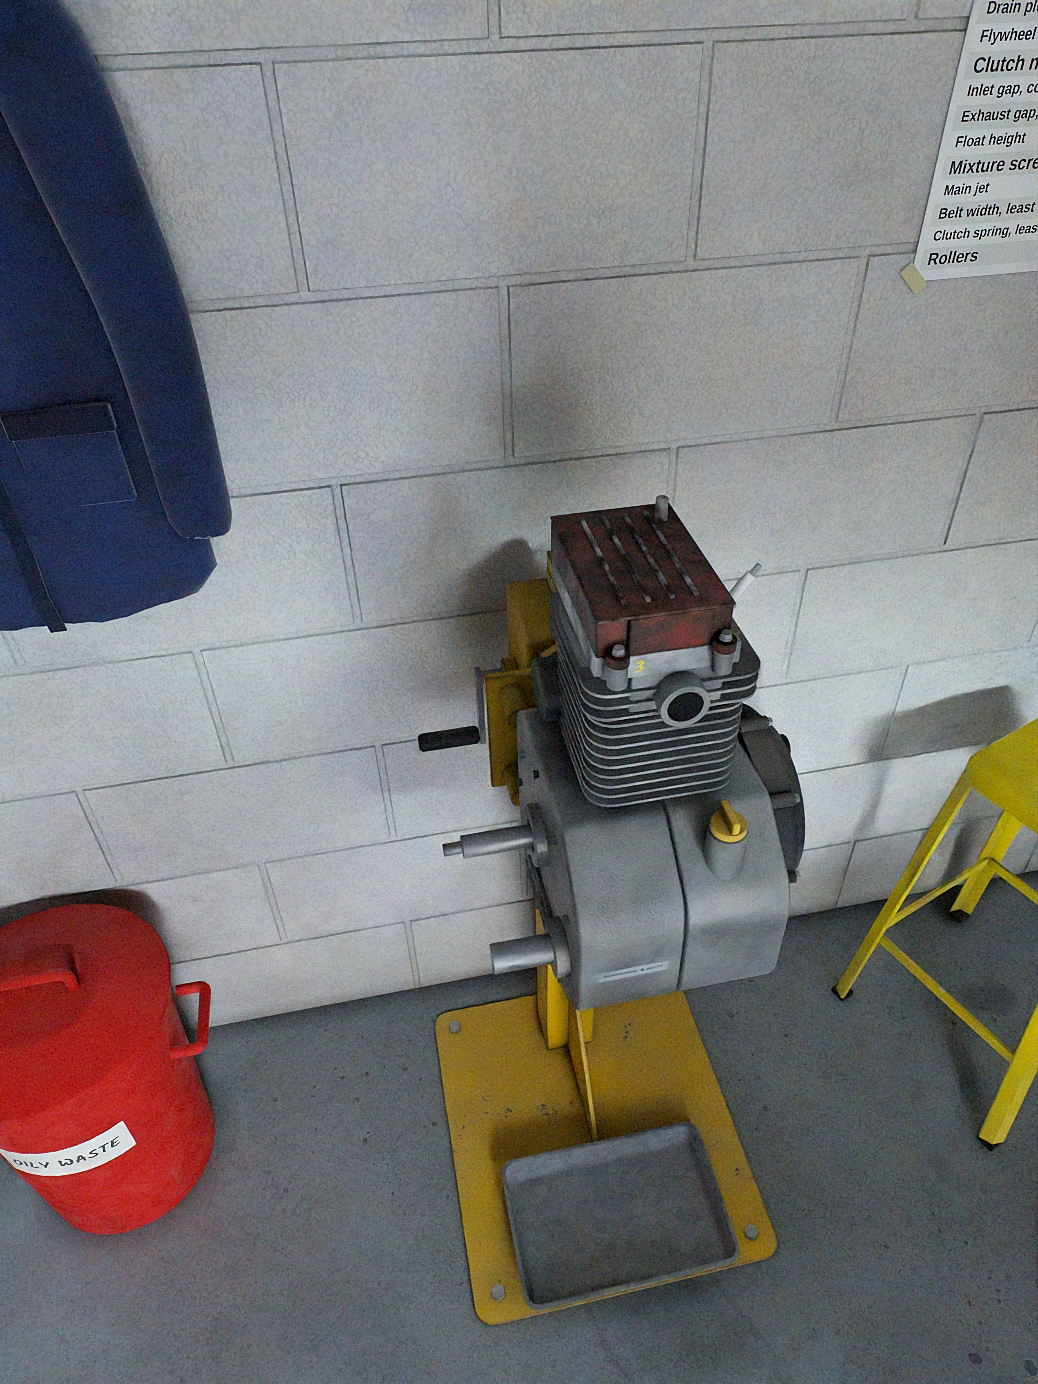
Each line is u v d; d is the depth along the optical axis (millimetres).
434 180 1010
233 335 1067
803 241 1132
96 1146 1378
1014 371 1303
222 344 1070
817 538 1413
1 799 1410
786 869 898
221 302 1046
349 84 942
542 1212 1577
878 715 1687
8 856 1479
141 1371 1424
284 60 921
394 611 1341
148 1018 1354
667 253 1108
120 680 1320
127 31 881
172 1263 1537
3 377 934
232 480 1173
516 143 1004
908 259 1172
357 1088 1760
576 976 916
